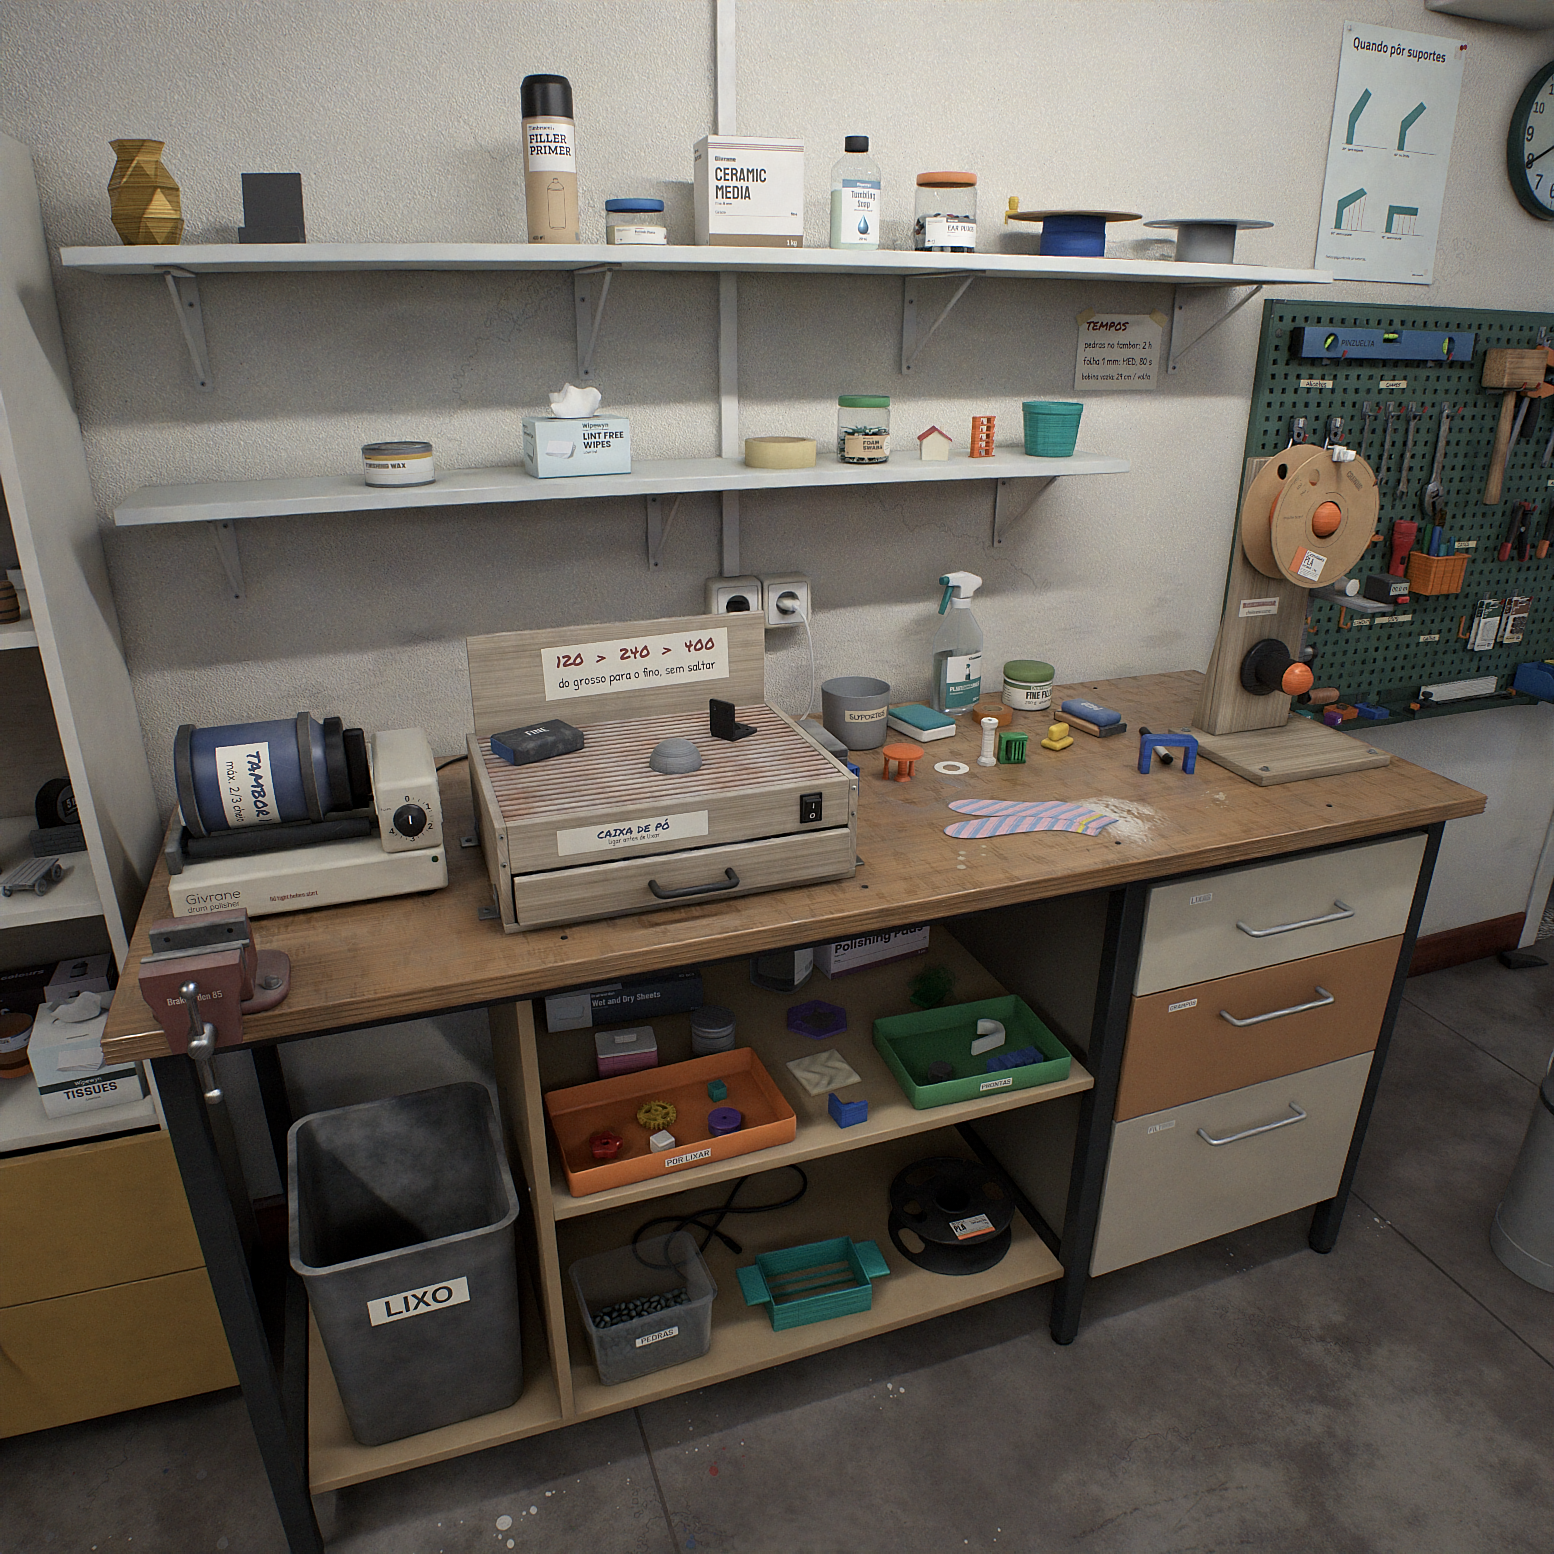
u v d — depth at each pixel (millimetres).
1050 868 1404
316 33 1386
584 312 1613
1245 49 1809
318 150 1434
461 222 1523
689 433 1734
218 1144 1750
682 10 1517
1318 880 1601
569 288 1601
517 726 1480
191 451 1511
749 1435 1657
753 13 1548
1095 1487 1574
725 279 1654
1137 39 1743
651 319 1654
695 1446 1639
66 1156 1423
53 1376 1530
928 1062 1640
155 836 1616
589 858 1253
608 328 1639
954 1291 1713
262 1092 1792
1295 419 2056
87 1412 1569
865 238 1548
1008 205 1699
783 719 1525
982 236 1777
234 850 1271
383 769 1301
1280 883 1575
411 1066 1962
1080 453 1842
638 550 1773
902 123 1672
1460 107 1986
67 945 1676
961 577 1865
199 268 1334
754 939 1268
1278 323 1993
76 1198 1448
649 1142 1479
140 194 1253
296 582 1618
